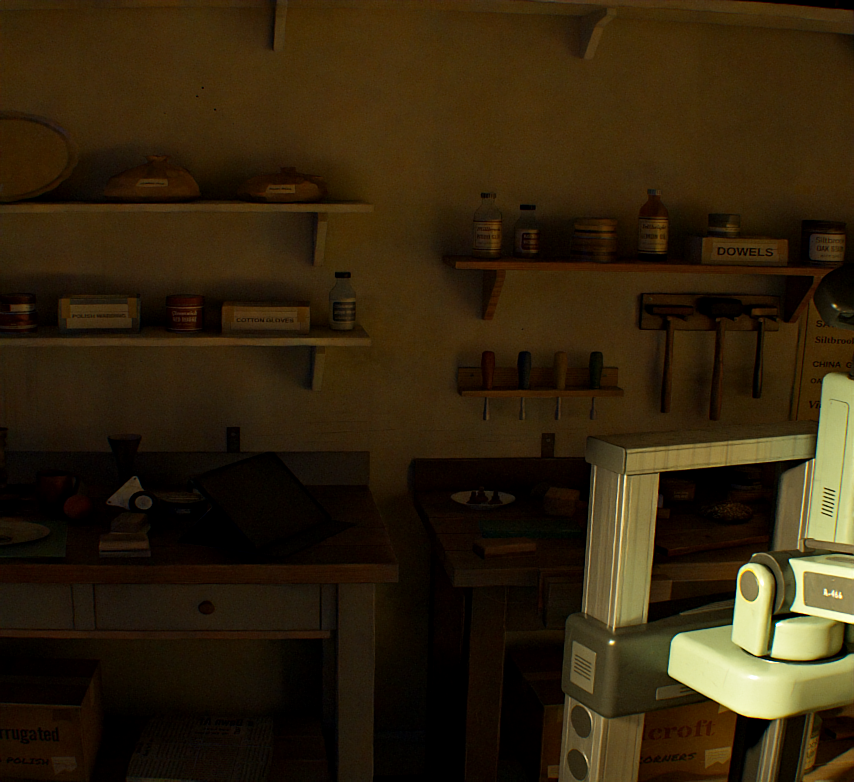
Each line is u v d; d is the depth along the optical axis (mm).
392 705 3508
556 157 3255
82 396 3249
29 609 2696
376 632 3459
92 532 2869
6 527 2861
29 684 3016
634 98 3245
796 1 3152
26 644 3364
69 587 2696
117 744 3210
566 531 2976
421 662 3490
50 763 2936
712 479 3449
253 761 3046
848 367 3447
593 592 2267
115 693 3418
